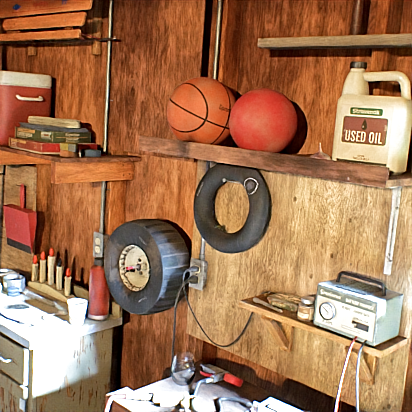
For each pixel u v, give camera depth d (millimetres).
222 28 2099
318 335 1904
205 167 2189
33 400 2364
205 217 2103
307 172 1555
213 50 2254
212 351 2340
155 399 1882
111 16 2476
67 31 2424
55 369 2416
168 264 2205
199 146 1815
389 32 1702
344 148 1588
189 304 2144
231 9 2095
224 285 2168
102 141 2607
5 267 3272
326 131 1944
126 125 2487
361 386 1811
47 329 2420
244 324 2116
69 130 2489
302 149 2013
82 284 2967
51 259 2828
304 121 1999
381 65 1704
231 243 2004
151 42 2343
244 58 2155
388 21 1687
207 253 2215
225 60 2116
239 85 2180
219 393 1982
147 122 2395
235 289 2133
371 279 1662
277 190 1972
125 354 2770
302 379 1960
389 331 1645
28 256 3094
